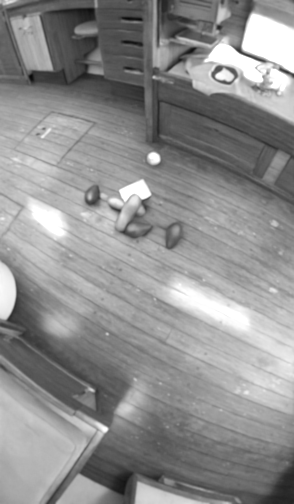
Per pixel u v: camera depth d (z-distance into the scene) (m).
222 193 1.205
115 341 0.968
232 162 1.179
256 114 0.854
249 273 1.059
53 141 1.361
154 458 0.784
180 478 0.741
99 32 1.016
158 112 1.145
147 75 0.922
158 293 1.036
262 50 0.897
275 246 1.102
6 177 1.277
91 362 0.938
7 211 1.193
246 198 1.195
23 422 0.431
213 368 0.921
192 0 0.600
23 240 1.131
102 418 0.545
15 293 0.957
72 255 1.100
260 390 0.875
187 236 1.124
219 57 0.915
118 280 1.058
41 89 1.605
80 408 0.535
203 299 1.024
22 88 1.643
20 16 0.986
